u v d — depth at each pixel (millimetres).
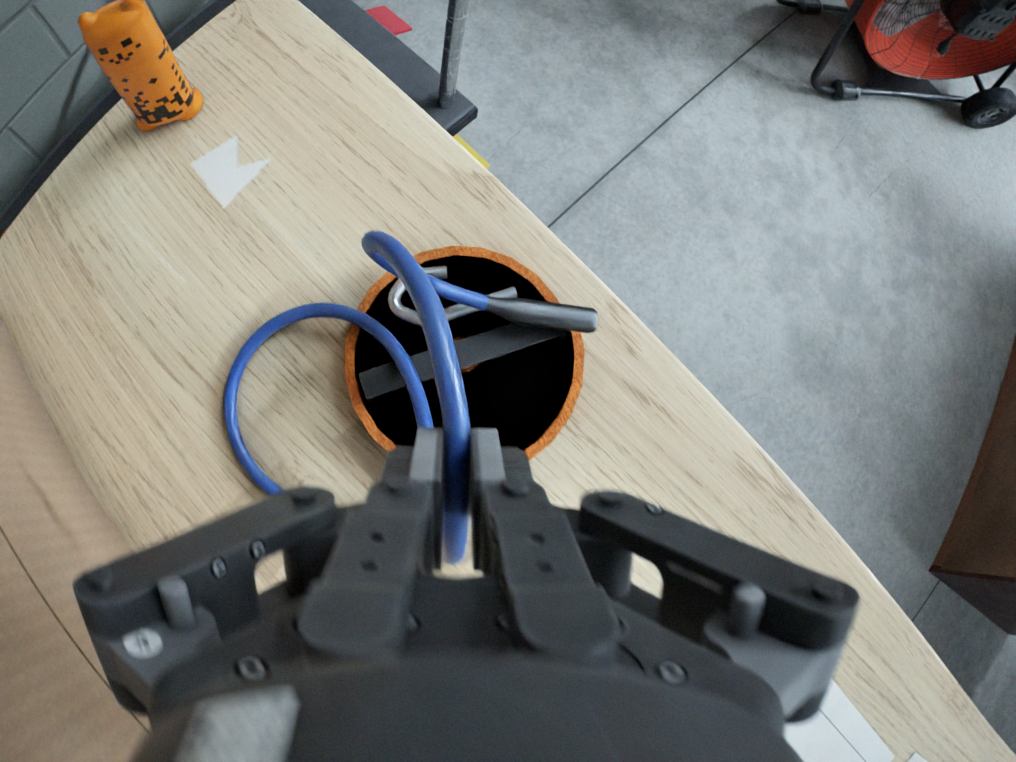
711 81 1378
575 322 298
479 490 142
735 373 1294
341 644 71
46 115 1066
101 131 316
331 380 316
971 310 1401
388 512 122
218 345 311
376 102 337
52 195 307
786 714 88
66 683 155
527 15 1345
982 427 1366
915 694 332
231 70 330
